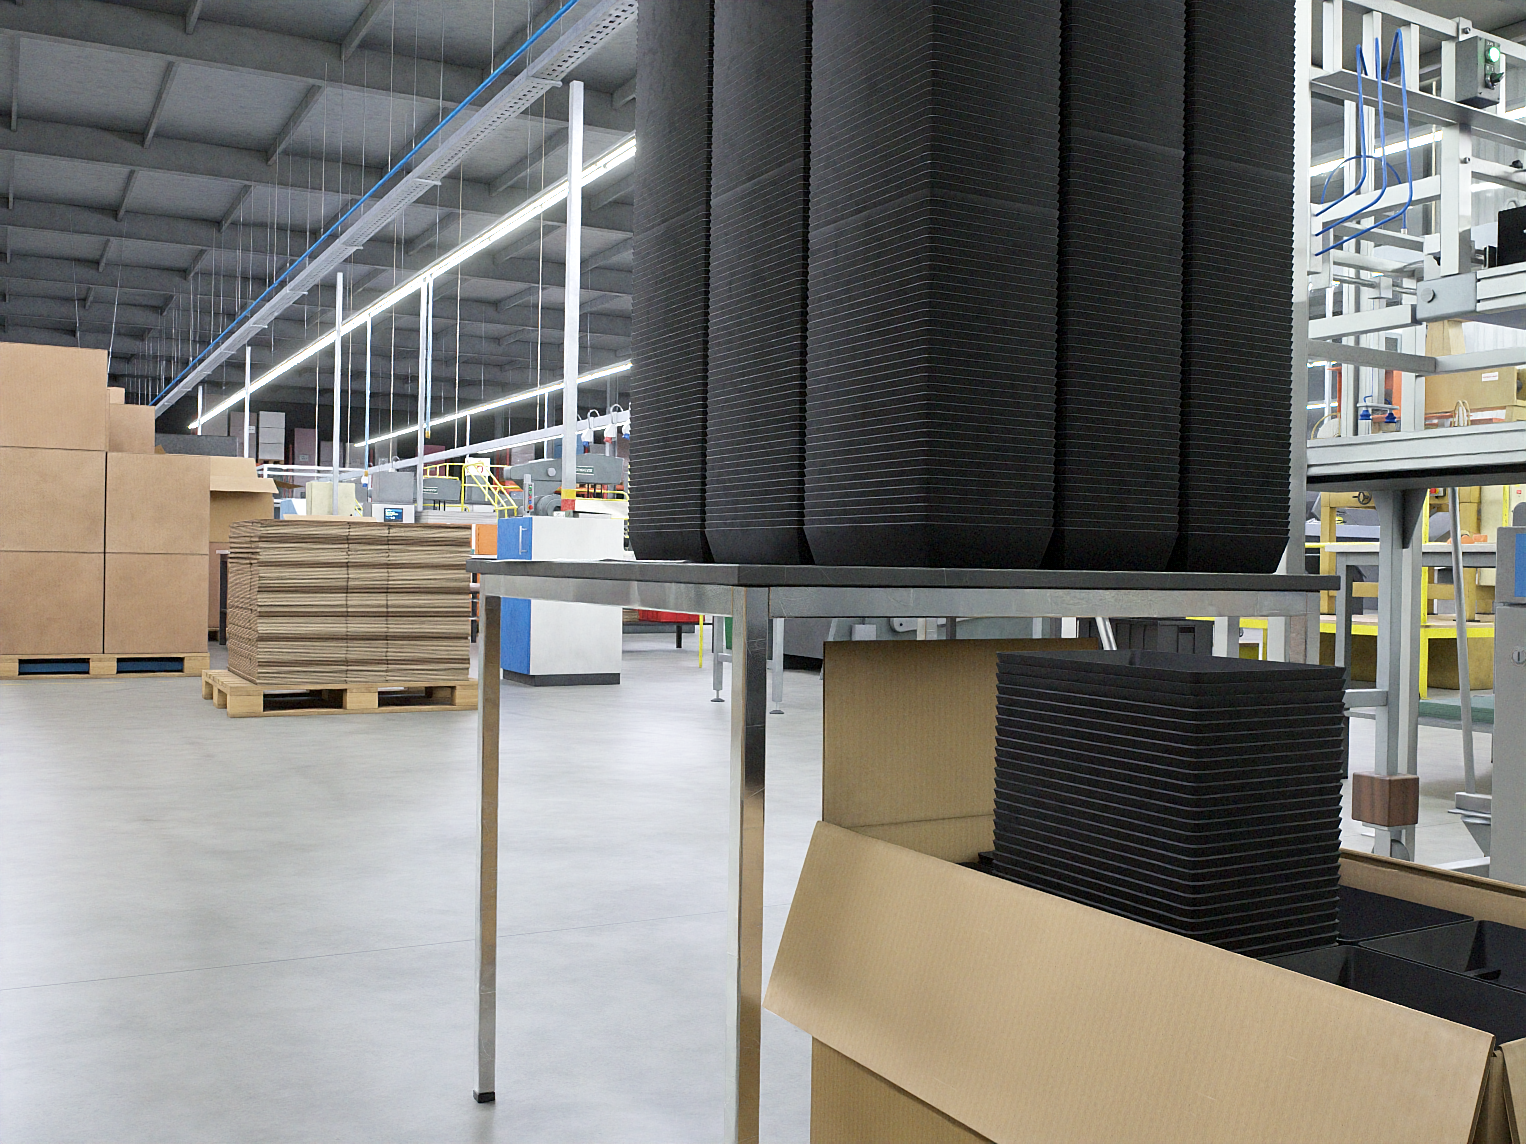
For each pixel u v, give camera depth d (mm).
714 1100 1928
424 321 16235
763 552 1656
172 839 3616
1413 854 3520
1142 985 1002
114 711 6520
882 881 1299
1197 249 1531
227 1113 1839
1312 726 1071
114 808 4036
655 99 1929
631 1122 1846
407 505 13408
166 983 2395
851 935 1311
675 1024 2247
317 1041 2128
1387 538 3430
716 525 1748
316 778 4675
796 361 1580
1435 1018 810
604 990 2420
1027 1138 1044
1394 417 3248
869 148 1453
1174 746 1026
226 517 12087
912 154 1384
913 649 1480
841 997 1293
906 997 1217
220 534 12062
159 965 2500
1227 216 1553
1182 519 1537
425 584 6806
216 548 12049
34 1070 1969
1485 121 2665
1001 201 1398
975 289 1384
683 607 1351
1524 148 2825
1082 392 1453
